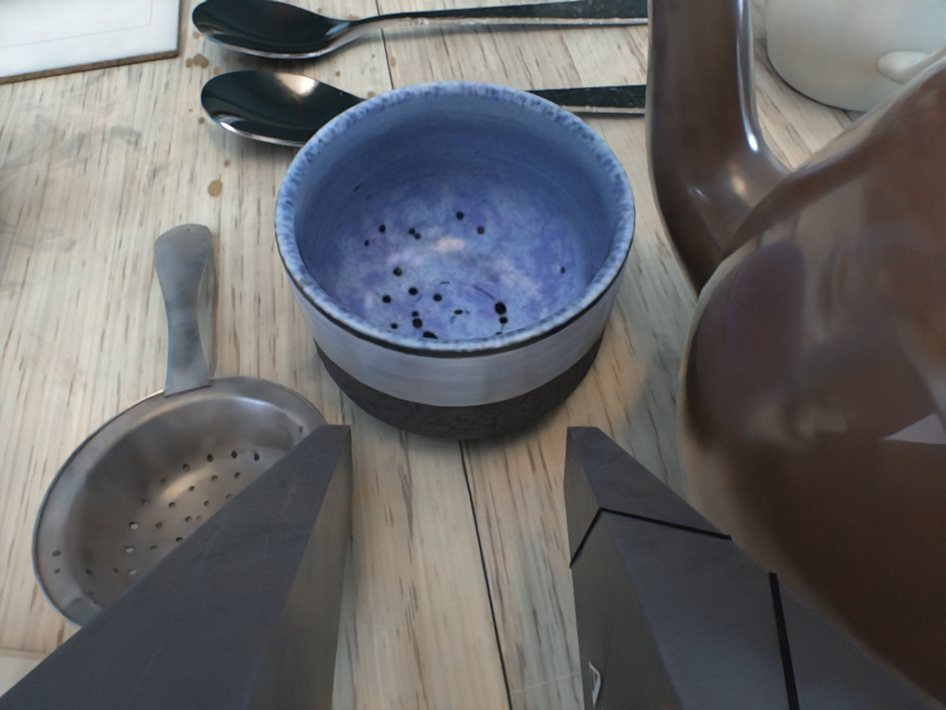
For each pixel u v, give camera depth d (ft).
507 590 0.503
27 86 0.842
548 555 0.517
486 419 0.489
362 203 0.576
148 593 0.209
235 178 0.745
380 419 0.525
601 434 0.335
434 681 0.470
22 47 0.864
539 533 0.526
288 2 0.936
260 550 0.233
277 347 0.623
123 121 0.801
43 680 0.173
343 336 0.422
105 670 0.178
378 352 0.416
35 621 0.493
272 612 0.202
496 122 0.550
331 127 0.508
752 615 0.204
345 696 0.465
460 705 0.461
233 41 0.821
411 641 0.484
